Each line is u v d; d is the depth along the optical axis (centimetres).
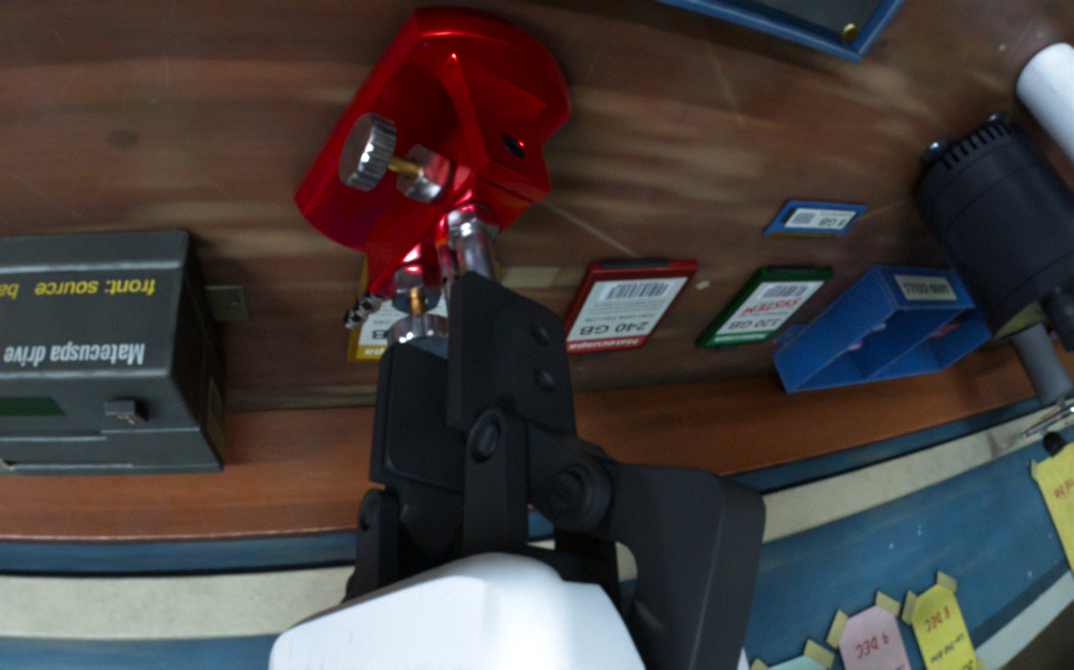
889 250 37.9
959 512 56.0
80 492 31.5
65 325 18.5
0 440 20.6
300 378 36.1
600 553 10.1
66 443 22.1
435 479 13.6
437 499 13.6
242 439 37.3
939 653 44.9
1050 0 19.2
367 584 11.8
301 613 32.5
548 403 11.7
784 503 47.2
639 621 7.2
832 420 54.1
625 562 40.5
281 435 38.3
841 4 17.0
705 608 6.6
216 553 34.7
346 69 18.3
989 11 19.8
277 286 27.6
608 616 6.5
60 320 18.5
